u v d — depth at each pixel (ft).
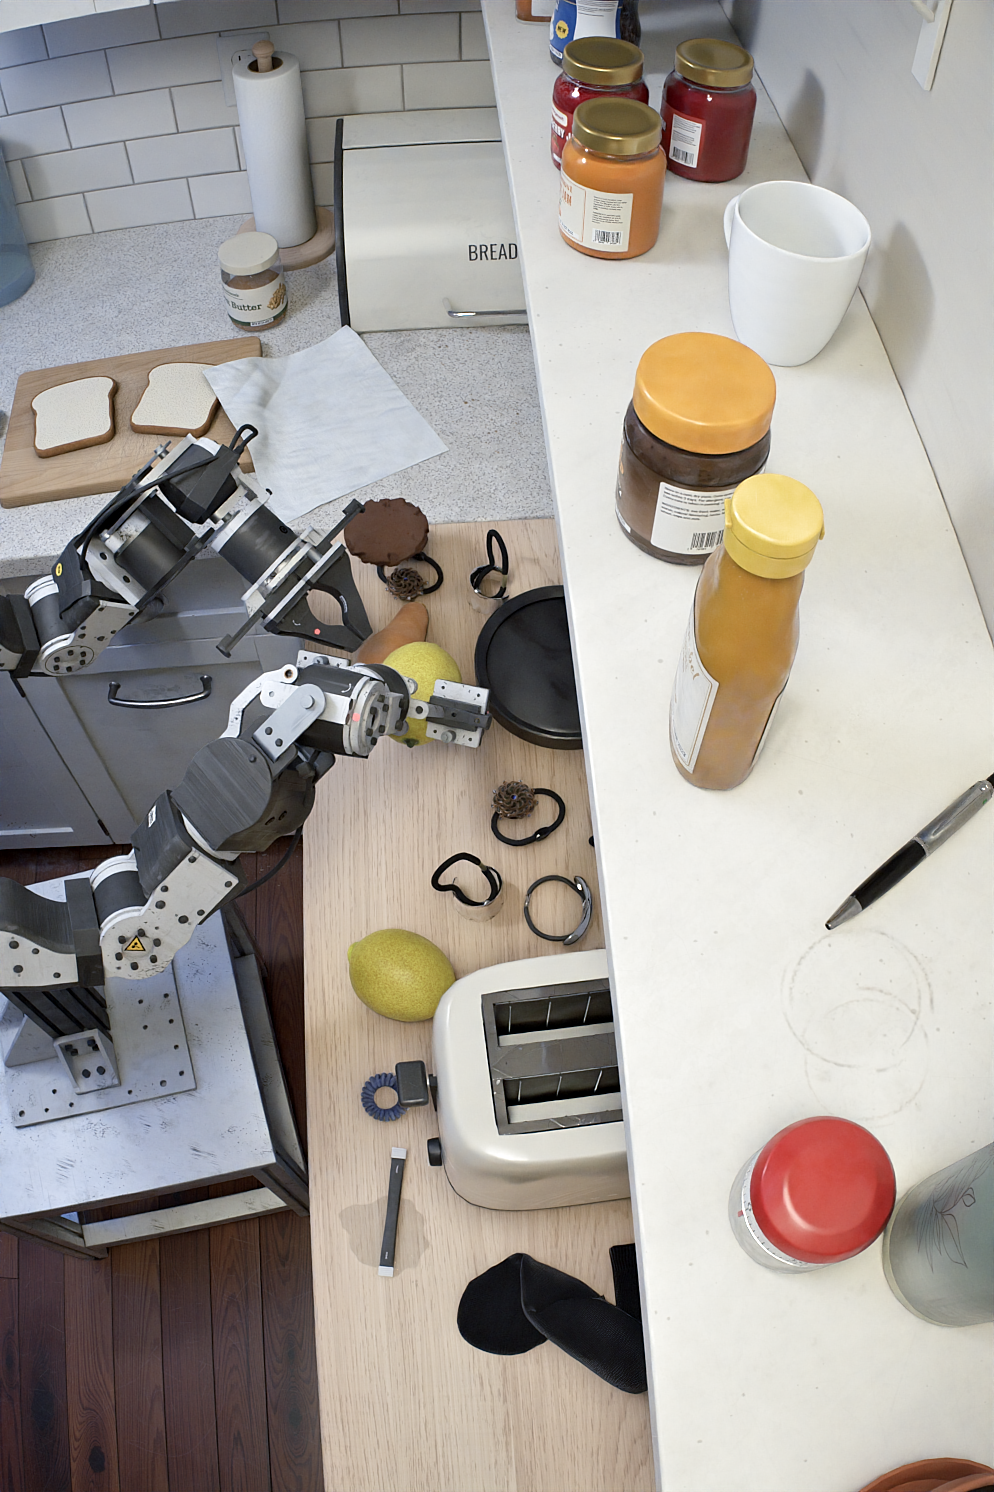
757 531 1.489
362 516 3.959
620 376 2.415
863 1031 1.766
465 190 4.449
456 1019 2.788
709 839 1.921
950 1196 1.362
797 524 1.495
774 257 2.142
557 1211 3.160
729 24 3.254
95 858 6.915
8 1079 4.699
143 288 4.956
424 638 3.925
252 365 4.557
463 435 4.479
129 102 4.554
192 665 5.110
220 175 4.989
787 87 2.858
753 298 2.267
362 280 4.548
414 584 4.086
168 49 4.339
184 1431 5.374
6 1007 4.629
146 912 2.718
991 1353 1.517
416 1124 3.278
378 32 4.392
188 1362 5.557
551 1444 2.845
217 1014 4.892
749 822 1.935
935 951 1.825
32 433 4.436
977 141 1.851
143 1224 5.483
